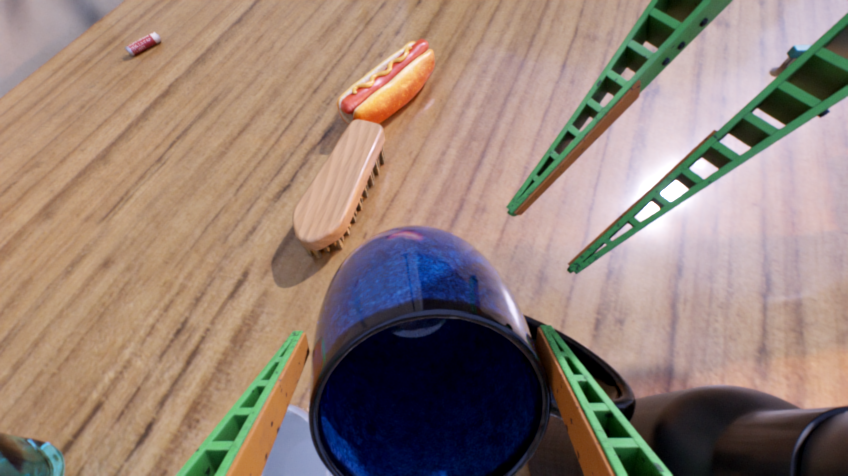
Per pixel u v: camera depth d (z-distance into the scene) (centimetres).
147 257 39.4
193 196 43.0
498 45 53.2
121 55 56.0
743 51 50.3
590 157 43.0
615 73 13.4
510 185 41.7
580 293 35.5
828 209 38.5
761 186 40.2
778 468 9.4
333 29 56.7
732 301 34.5
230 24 58.5
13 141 48.5
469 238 38.8
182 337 35.2
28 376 34.1
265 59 54.0
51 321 36.5
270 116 48.5
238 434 9.5
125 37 58.1
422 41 46.7
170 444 31.0
